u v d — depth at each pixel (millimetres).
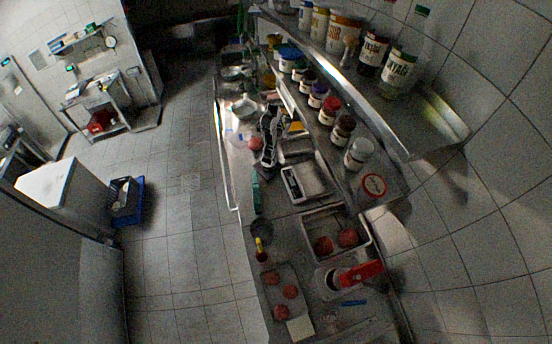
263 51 1317
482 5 202
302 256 895
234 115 1387
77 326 672
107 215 1607
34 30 1027
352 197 647
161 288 1450
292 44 1358
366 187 601
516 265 230
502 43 202
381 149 741
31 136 1562
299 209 1040
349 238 890
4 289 297
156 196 1997
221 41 4147
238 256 1693
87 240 1119
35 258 580
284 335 678
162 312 1321
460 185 414
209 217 1900
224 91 1655
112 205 1618
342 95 935
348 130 683
